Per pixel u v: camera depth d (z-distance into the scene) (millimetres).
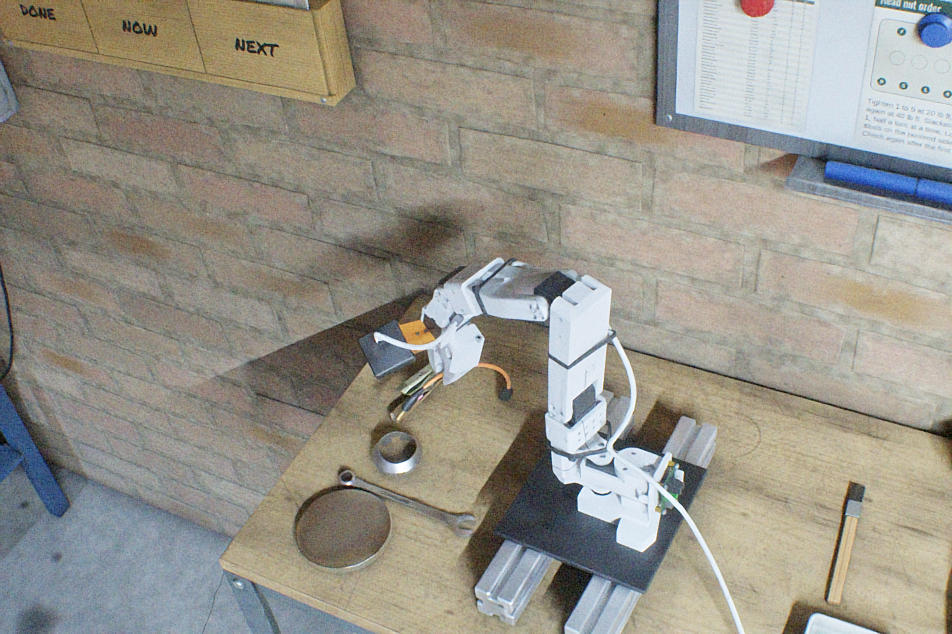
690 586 1045
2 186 1691
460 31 1089
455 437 1206
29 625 2093
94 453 2234
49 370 2069
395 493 1157
